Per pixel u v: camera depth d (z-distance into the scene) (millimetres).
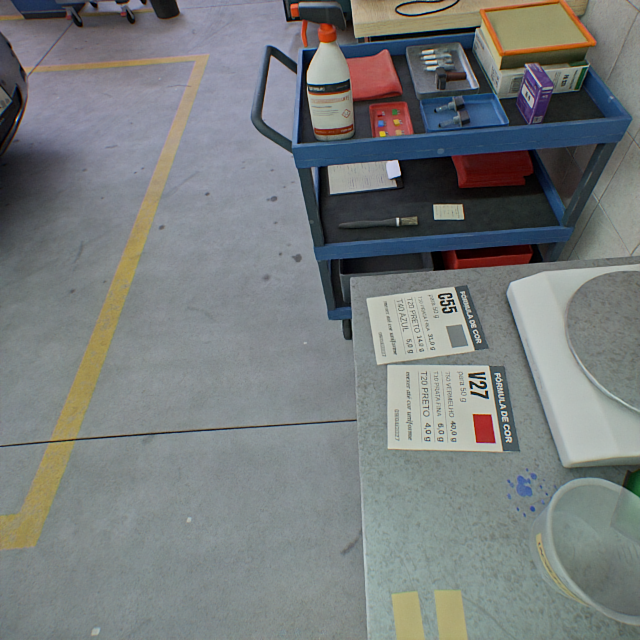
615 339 471
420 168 1355
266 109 2604
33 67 3150
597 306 498
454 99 959
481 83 1043
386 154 900
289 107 2600
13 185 2305
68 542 1246
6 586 1198
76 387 1545
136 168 2328
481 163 1233
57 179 2314
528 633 375
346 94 854
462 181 1261
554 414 459
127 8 3437
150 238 1987
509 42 958
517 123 932
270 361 1554
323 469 1314
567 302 518
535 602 387
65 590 1179
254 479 1310
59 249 1984
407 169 1357
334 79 824
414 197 1275
